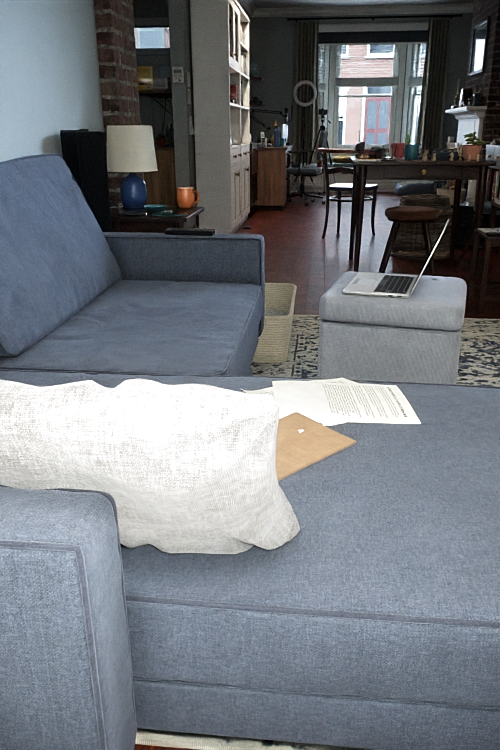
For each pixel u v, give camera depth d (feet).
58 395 2.167
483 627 2.454
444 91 31.213
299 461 3.536
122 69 10.318
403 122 33.965
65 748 2.330
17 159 6.505
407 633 2.488
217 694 2.723
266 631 2.557
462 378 8.346
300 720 2.721
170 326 6.217
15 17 7.235
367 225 22.002
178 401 2.099
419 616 2.482
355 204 15.661
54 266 6.242
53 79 8.297
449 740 2.678
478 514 3.088
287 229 21.193
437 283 7.514
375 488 3.319
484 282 11.160
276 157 25.537
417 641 2.492
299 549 2.838
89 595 2.120
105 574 2.234
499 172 21.571
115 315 6.482
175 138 17.729
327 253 17.013
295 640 2.555
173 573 2.720
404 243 15.986
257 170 25.377
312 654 2.568
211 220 19.072
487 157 22.419
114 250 8.034
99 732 2.294
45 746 2.334
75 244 6.816
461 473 3.468
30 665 2.203
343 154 34.954
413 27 30.931
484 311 11.504
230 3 17.503
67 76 8.743
